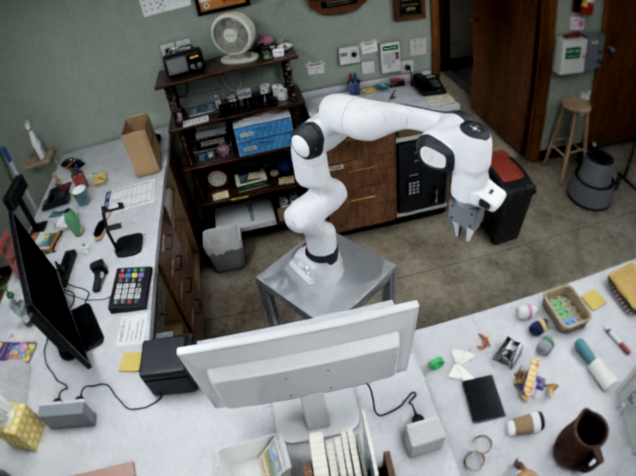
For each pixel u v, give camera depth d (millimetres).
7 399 1297
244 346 962
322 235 1573
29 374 1461
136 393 1362
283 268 1828
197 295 2600
